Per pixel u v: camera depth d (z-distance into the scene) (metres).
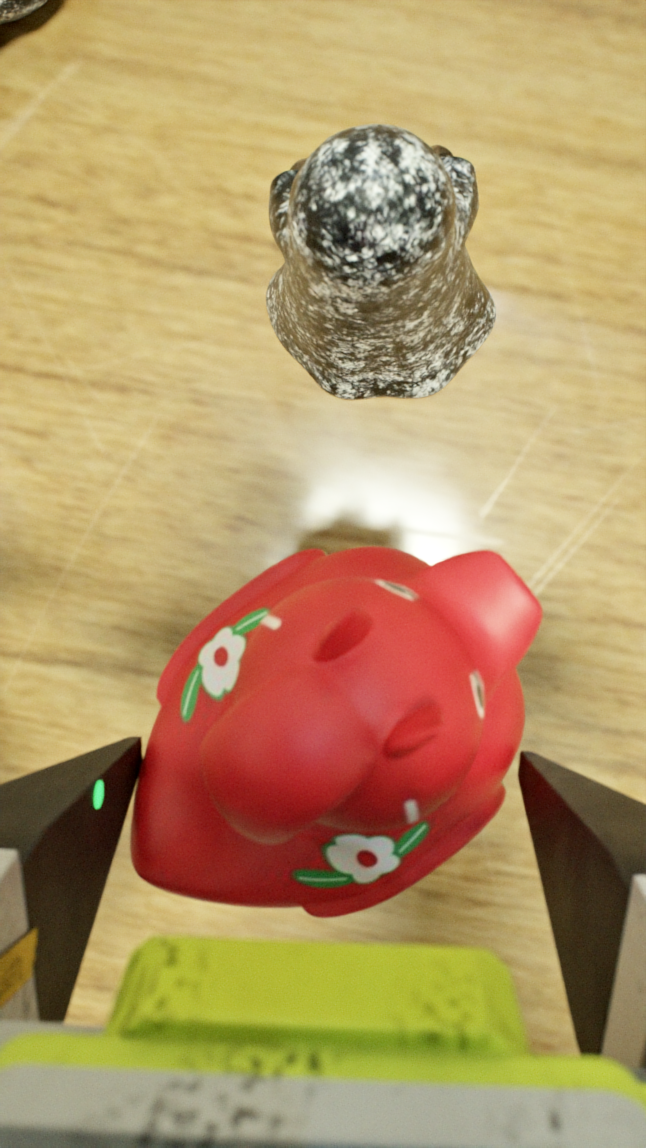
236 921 0.319
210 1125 0.056
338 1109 0.058
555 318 0.290
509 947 0.314
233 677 0.154
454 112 0.286
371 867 0.153
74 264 0.299
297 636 0.113
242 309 0.297
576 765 0.305
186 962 0.068
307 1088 0.059
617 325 0.289
